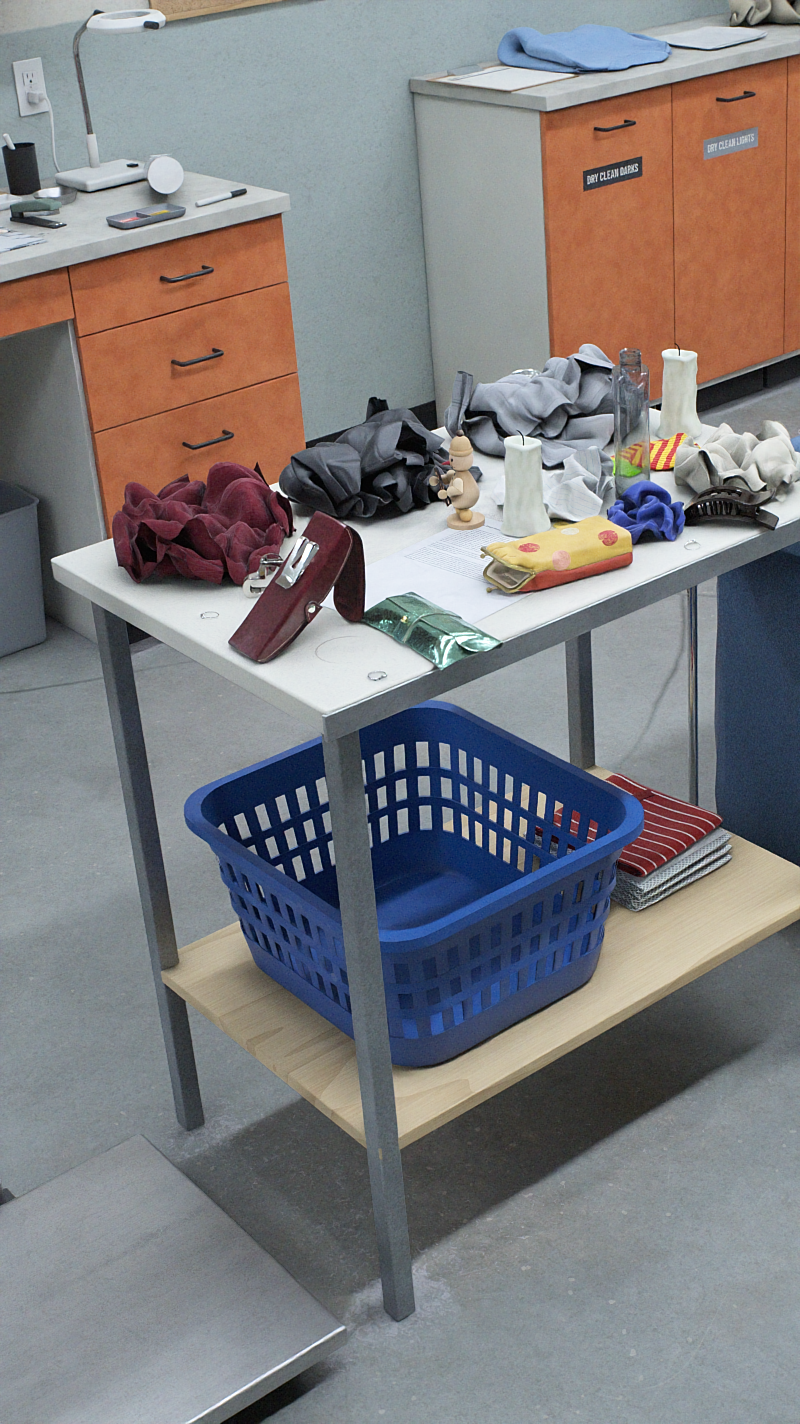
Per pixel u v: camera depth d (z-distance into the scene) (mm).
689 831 2691
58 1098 2808
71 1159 2685
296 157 4698
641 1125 2657
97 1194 2497
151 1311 2303
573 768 2508
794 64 4940
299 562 2040
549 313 4718
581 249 4696
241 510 2282
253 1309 2294
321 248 4832
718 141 4862
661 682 3839
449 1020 2322
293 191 4725
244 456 4131
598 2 5121
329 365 4967
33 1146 2716
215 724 3826
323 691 1961
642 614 4129
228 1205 2576
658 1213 2500
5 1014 3005
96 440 3892
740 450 2381
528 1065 2355
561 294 4704
